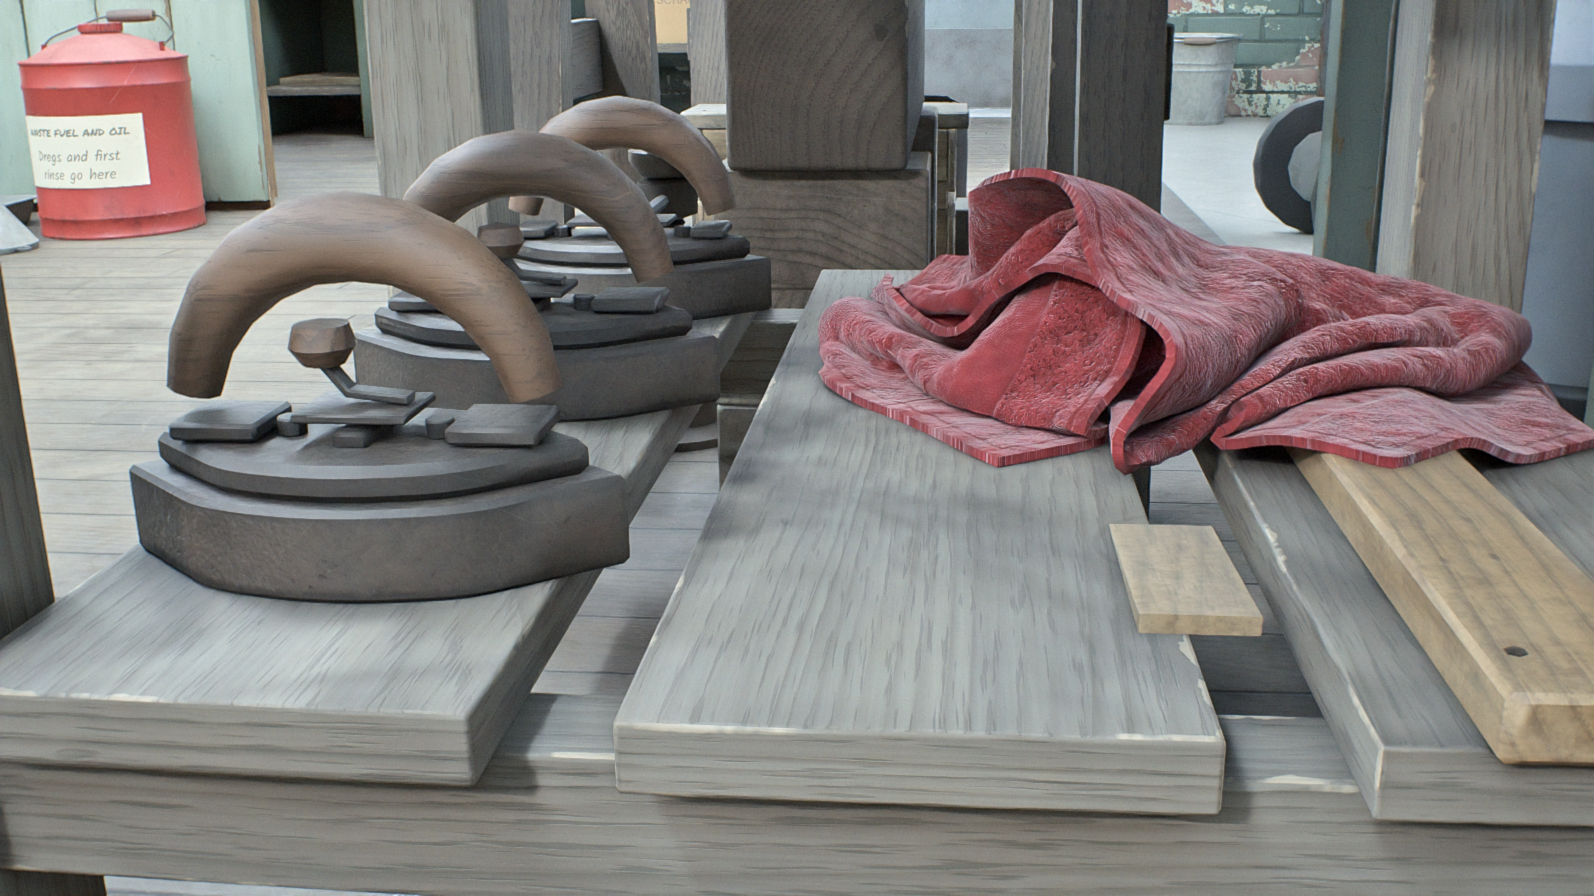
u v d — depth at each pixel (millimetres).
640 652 955
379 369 682
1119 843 409
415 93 916
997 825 411
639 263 662
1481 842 398
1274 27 4509
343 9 4721
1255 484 565
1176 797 381
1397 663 416
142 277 2238
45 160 2567
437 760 399
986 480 574
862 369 705
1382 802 376
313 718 399
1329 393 589
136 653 432
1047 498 553
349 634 444
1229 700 880
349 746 400
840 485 570
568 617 497
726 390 967
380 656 429
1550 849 397
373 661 426
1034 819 409
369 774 402
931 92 4860
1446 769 372
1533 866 399
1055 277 644
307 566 461
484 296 463
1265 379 596
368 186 3227
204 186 2883
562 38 1153
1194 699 397
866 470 587
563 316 664
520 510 469
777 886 423
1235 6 4503
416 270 462
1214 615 435
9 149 2900
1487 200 872
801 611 457
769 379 962
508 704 430
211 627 449
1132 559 485
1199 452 655
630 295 671
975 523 529
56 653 432
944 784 386
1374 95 1831
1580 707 353
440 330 657
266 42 4366
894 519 534
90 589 479
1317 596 462
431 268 461
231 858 439
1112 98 1114
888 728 385
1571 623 393
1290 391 580
